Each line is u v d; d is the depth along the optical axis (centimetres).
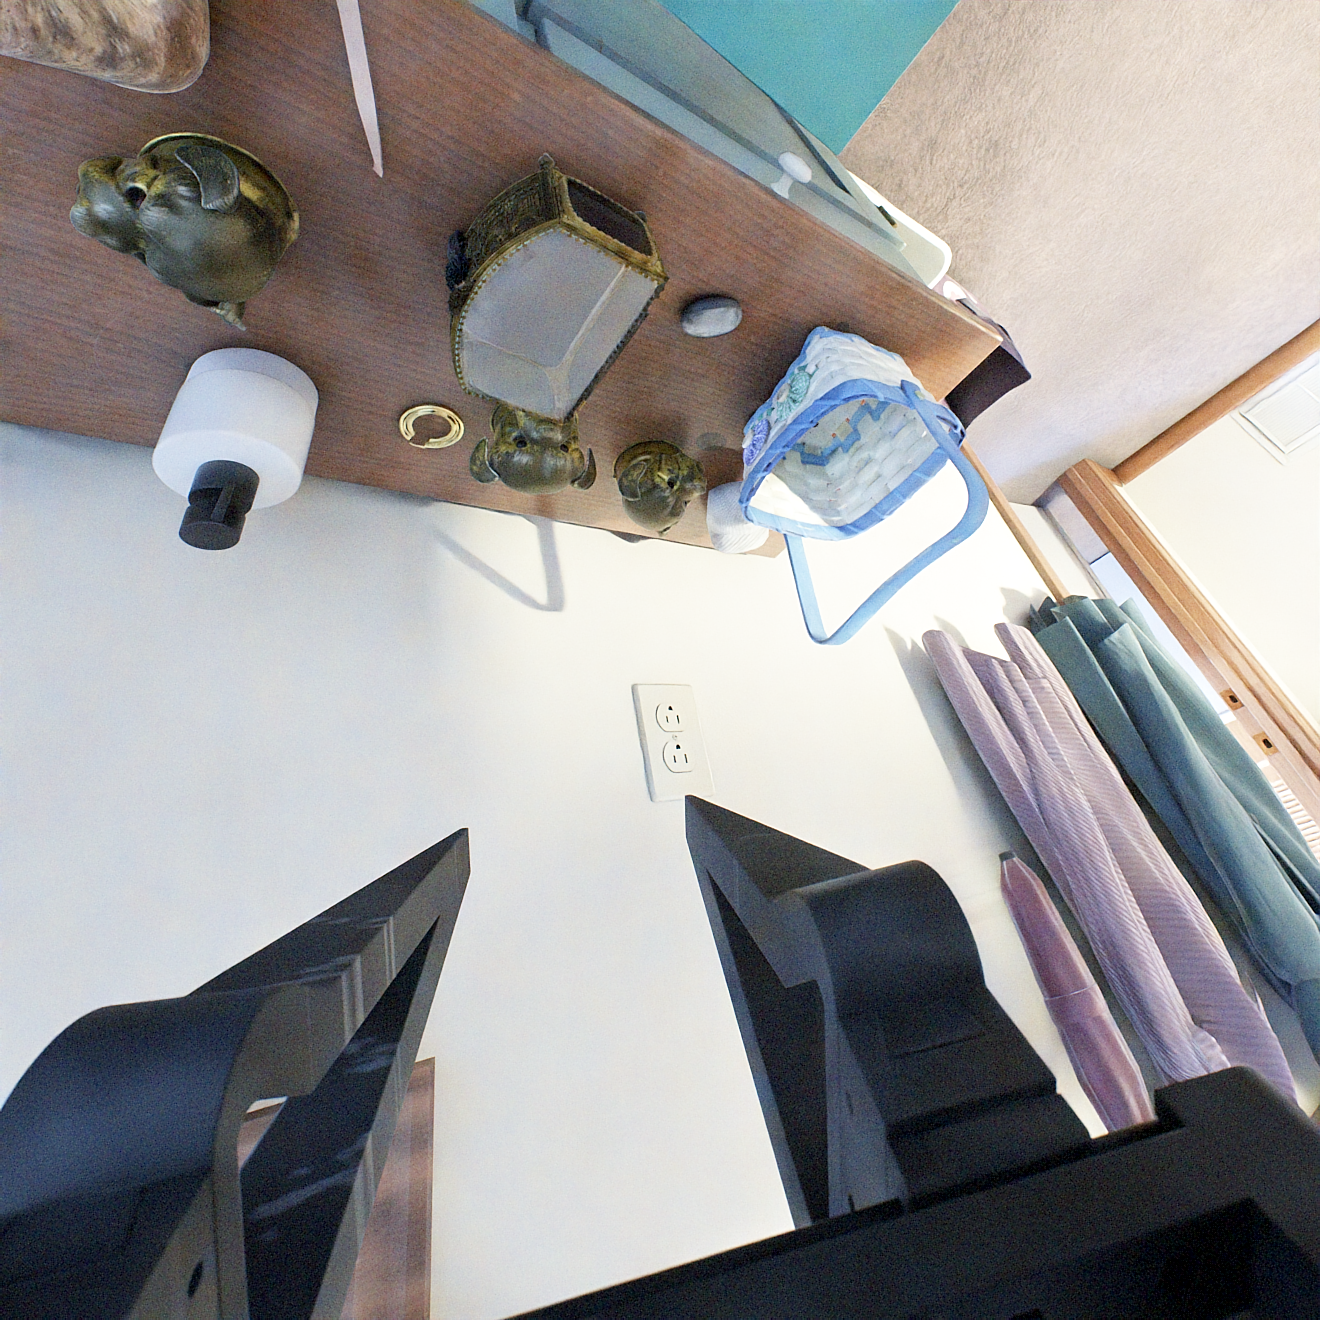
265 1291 7.5
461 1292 33.1
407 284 44.0
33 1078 6.0
